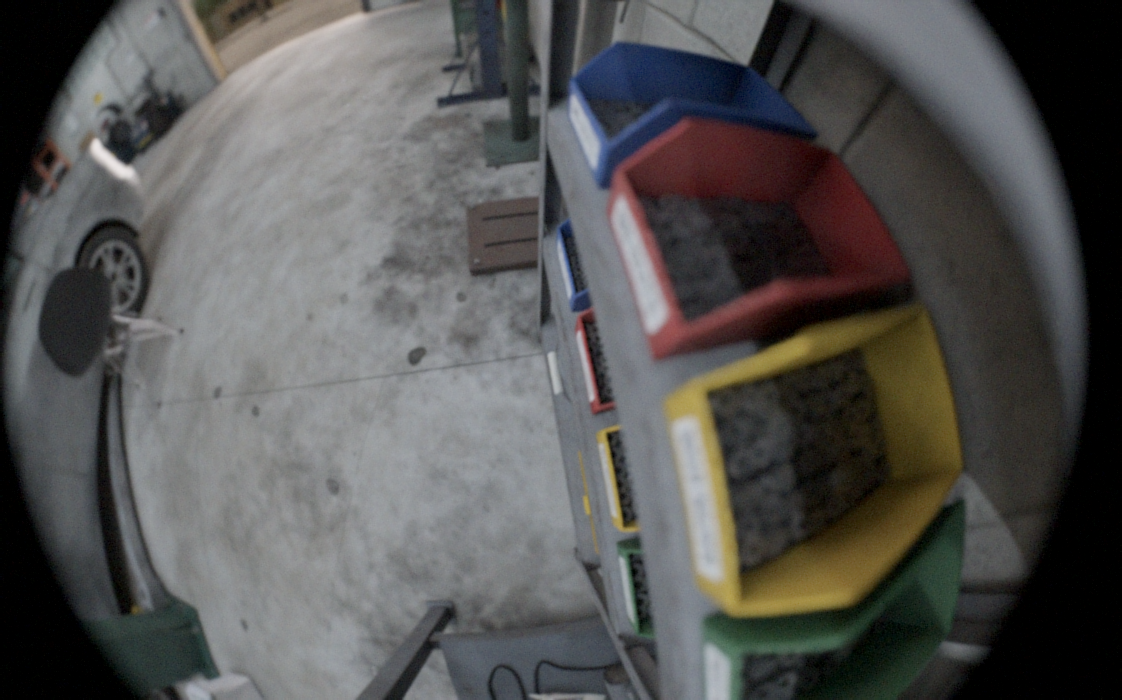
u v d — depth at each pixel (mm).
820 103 221
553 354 707
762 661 108
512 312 1027
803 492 152
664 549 161
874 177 191
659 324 184
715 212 224
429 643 508
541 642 507
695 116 185
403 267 1083
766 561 140
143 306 1014
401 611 682
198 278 1076
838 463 159
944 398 107
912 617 75
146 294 1033
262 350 954
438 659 627
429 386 936
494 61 1277
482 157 1299
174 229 1234
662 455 181
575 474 747
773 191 227
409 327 1002
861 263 179
